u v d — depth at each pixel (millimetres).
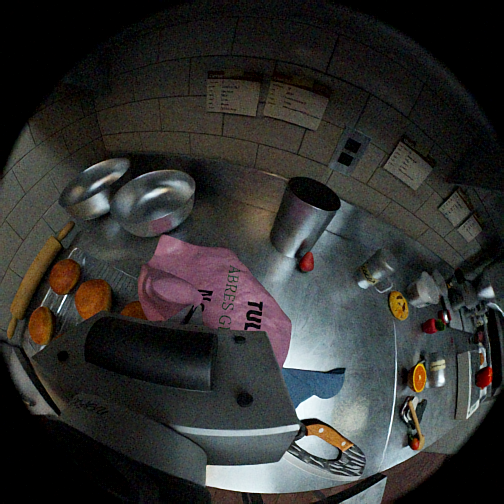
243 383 57
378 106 190
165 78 205
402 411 212
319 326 320
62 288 189
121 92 211
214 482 120
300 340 298
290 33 112
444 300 435
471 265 361
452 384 248
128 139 353
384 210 388
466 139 117
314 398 239
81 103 167
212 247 354
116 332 52
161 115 294
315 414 221
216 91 238
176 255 341
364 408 229
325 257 426
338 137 281
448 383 252
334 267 414
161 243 328
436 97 99
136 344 51
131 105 255
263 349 83
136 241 342
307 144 317
